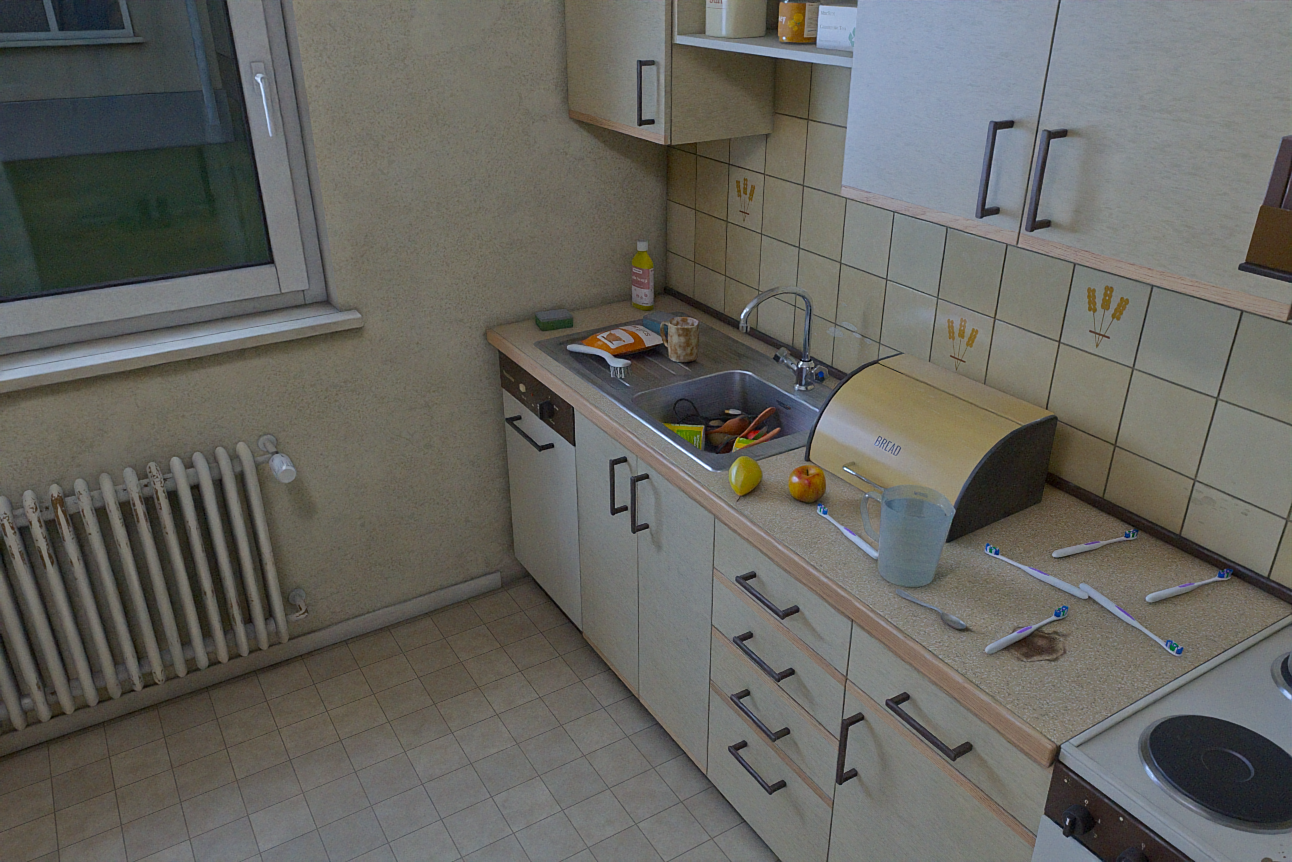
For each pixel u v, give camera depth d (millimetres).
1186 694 1421
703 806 2336
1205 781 1260
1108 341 1781
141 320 2385
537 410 2625
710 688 2163
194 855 2222
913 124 1639
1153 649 1506
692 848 2229
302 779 2418
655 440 2137
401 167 2471
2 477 2265
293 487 2642
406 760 2470
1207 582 1653
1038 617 1577
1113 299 1753
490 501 2992
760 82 2361
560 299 2854
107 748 2517
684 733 2328
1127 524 1826
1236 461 1635
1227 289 1266
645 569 2301
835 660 1736
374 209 2475
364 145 2404
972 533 1799
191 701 2668
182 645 2547
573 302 2881
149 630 2427
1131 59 1303
